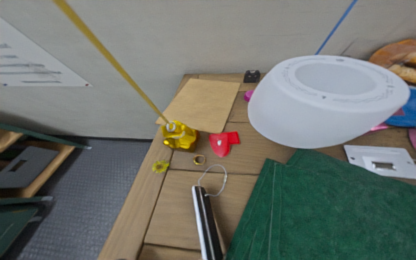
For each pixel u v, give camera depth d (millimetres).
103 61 384
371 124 104
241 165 210
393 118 238
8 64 423
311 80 157
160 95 521
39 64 412
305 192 156
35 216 880
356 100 98
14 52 376
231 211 173
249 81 341
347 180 162
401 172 182
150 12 261
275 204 152
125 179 1015
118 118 765
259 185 185
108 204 913
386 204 146
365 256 120
